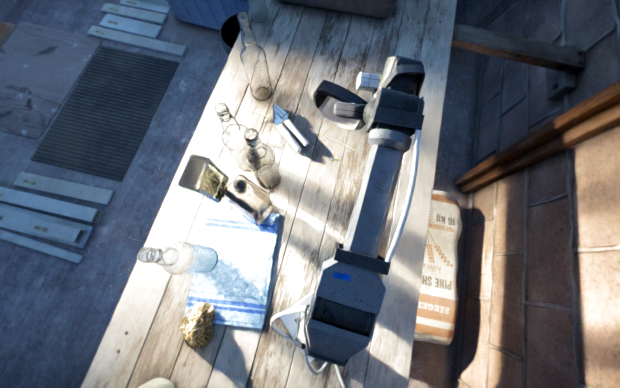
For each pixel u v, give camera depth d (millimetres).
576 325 832
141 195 1609
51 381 1314
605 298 774
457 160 1727
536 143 1107
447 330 1202
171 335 691
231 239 765
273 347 688
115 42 1953
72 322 1394
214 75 1885
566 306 881
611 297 759
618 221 791
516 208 1218
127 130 1737
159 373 665
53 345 1361
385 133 327
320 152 859
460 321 1415
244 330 699
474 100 1871
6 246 1502
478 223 1483
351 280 320
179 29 2004
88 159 1665
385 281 743
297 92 926
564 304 888
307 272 746
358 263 317
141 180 1638
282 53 976
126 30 1965
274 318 451
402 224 311
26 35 1948
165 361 674
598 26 1031
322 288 323
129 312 705
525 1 1574
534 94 1294
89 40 1947
